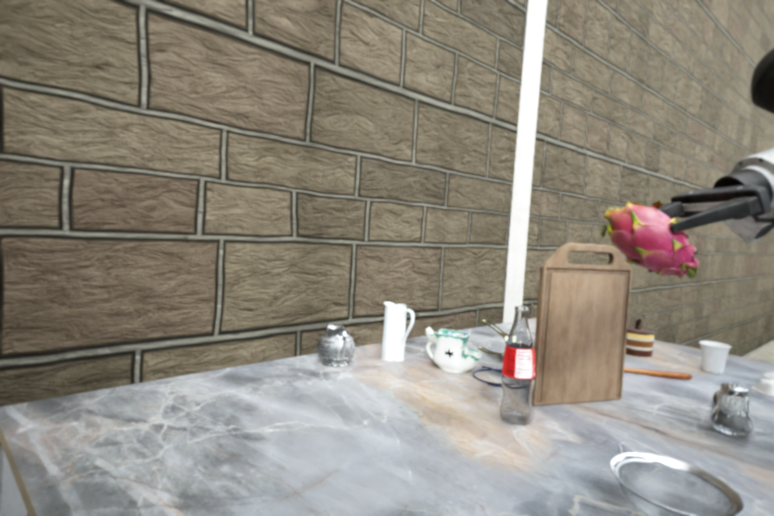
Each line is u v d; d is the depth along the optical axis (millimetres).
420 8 1758
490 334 1660
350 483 649
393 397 984
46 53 1035
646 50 3154
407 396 994
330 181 1549
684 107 3729
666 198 3649
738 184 648
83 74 1080
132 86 1145
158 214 1205
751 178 643
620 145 3022
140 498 593
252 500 598
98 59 1097
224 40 1283
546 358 984
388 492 632
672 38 3432
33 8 1016
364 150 1634
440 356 1191
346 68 1556
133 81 1146
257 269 1400
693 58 3758
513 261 2317
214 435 769
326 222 1552
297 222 1478
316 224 1526
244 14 1314
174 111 1212
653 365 1382
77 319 1109
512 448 785
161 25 1178
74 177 1083
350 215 1616
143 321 1203
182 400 907
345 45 1546
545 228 2495
